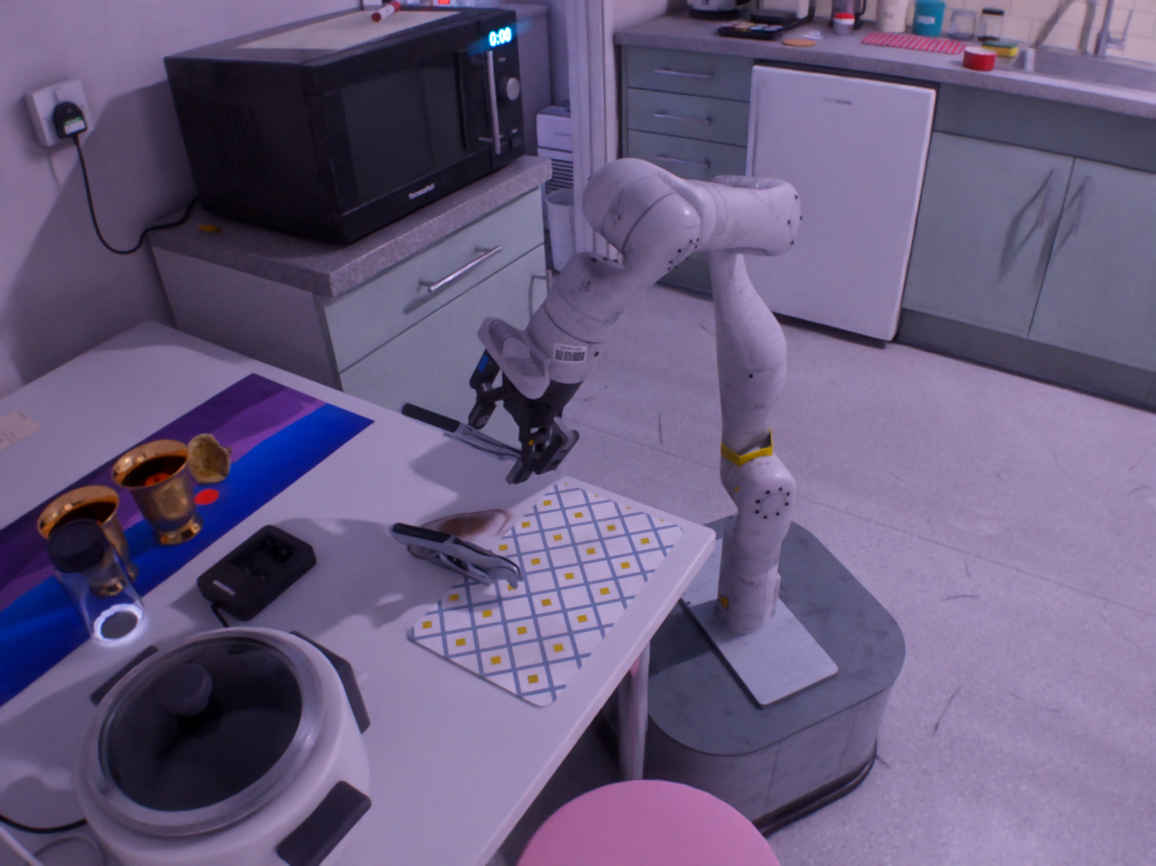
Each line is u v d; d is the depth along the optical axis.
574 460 2.255
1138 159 1.996
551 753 0.711
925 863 1.317
